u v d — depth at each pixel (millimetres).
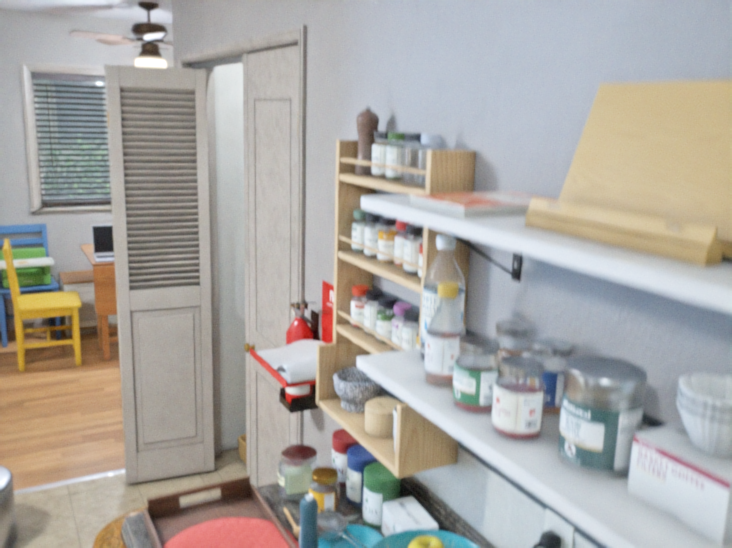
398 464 1447
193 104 3237
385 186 1499
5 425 4130
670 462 810
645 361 1055
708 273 697
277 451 2571
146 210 3274
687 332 986
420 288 1405
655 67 1000
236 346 3805
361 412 1732
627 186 888
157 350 3413
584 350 1164
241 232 3687
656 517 813
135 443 3466
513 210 1072
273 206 2411
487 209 1048
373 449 1546
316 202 2083
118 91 3103
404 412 1425
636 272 722
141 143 3184
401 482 1710
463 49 1392
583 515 818
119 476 3595
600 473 895
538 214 940
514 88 1267
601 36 1082
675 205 822
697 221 793
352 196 1724
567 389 914
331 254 2017
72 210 5858
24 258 5632
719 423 773
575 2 1123
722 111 804
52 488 3469
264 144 2442
